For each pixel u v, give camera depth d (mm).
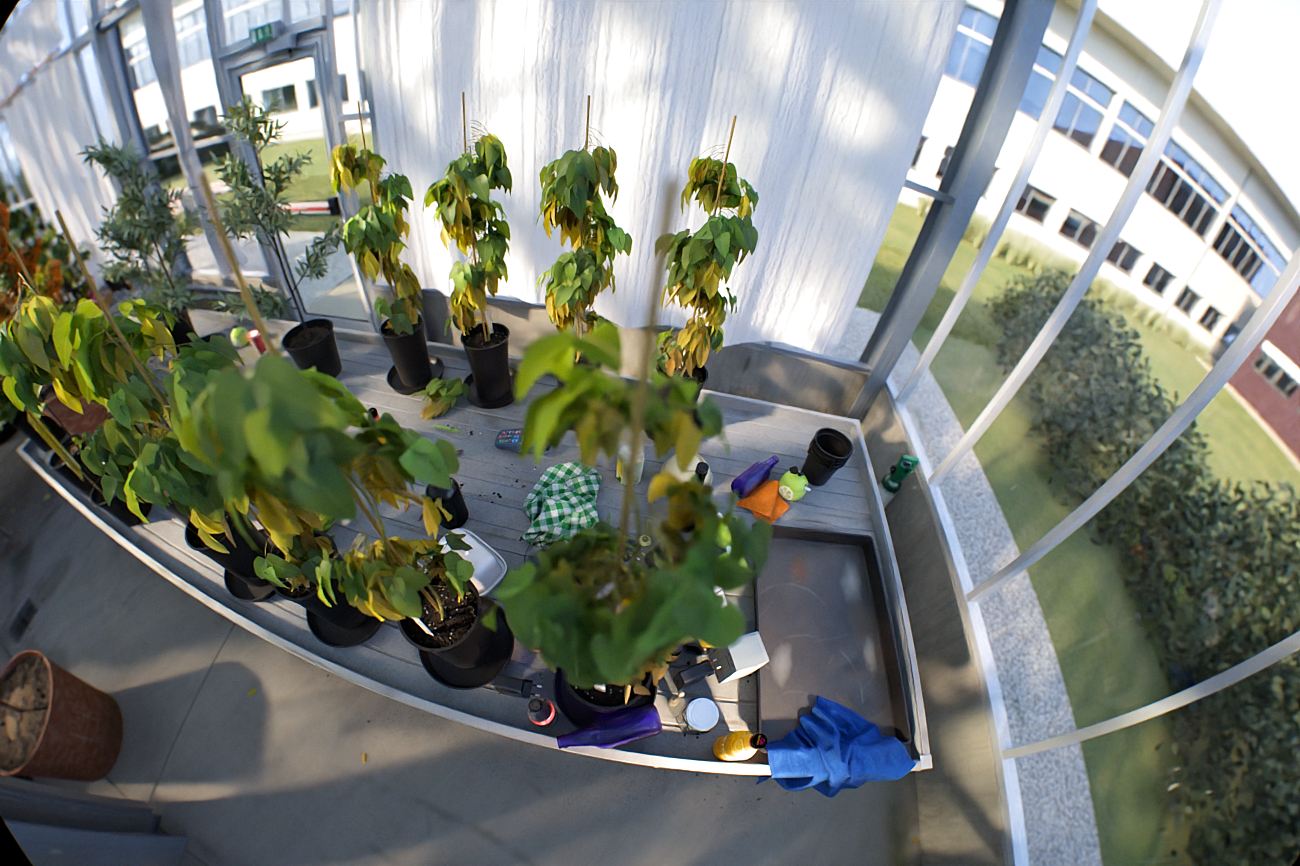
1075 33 804
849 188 1576
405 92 1452
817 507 1237
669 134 1513
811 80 1297
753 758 717
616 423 236
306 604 618
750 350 2415
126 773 601
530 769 1155
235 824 698
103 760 552
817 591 1021
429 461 418
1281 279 340
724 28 1238
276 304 1032
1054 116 1048
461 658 690
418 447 412
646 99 1403
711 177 890
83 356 239
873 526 1203
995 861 693
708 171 889
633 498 308
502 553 987
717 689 822
